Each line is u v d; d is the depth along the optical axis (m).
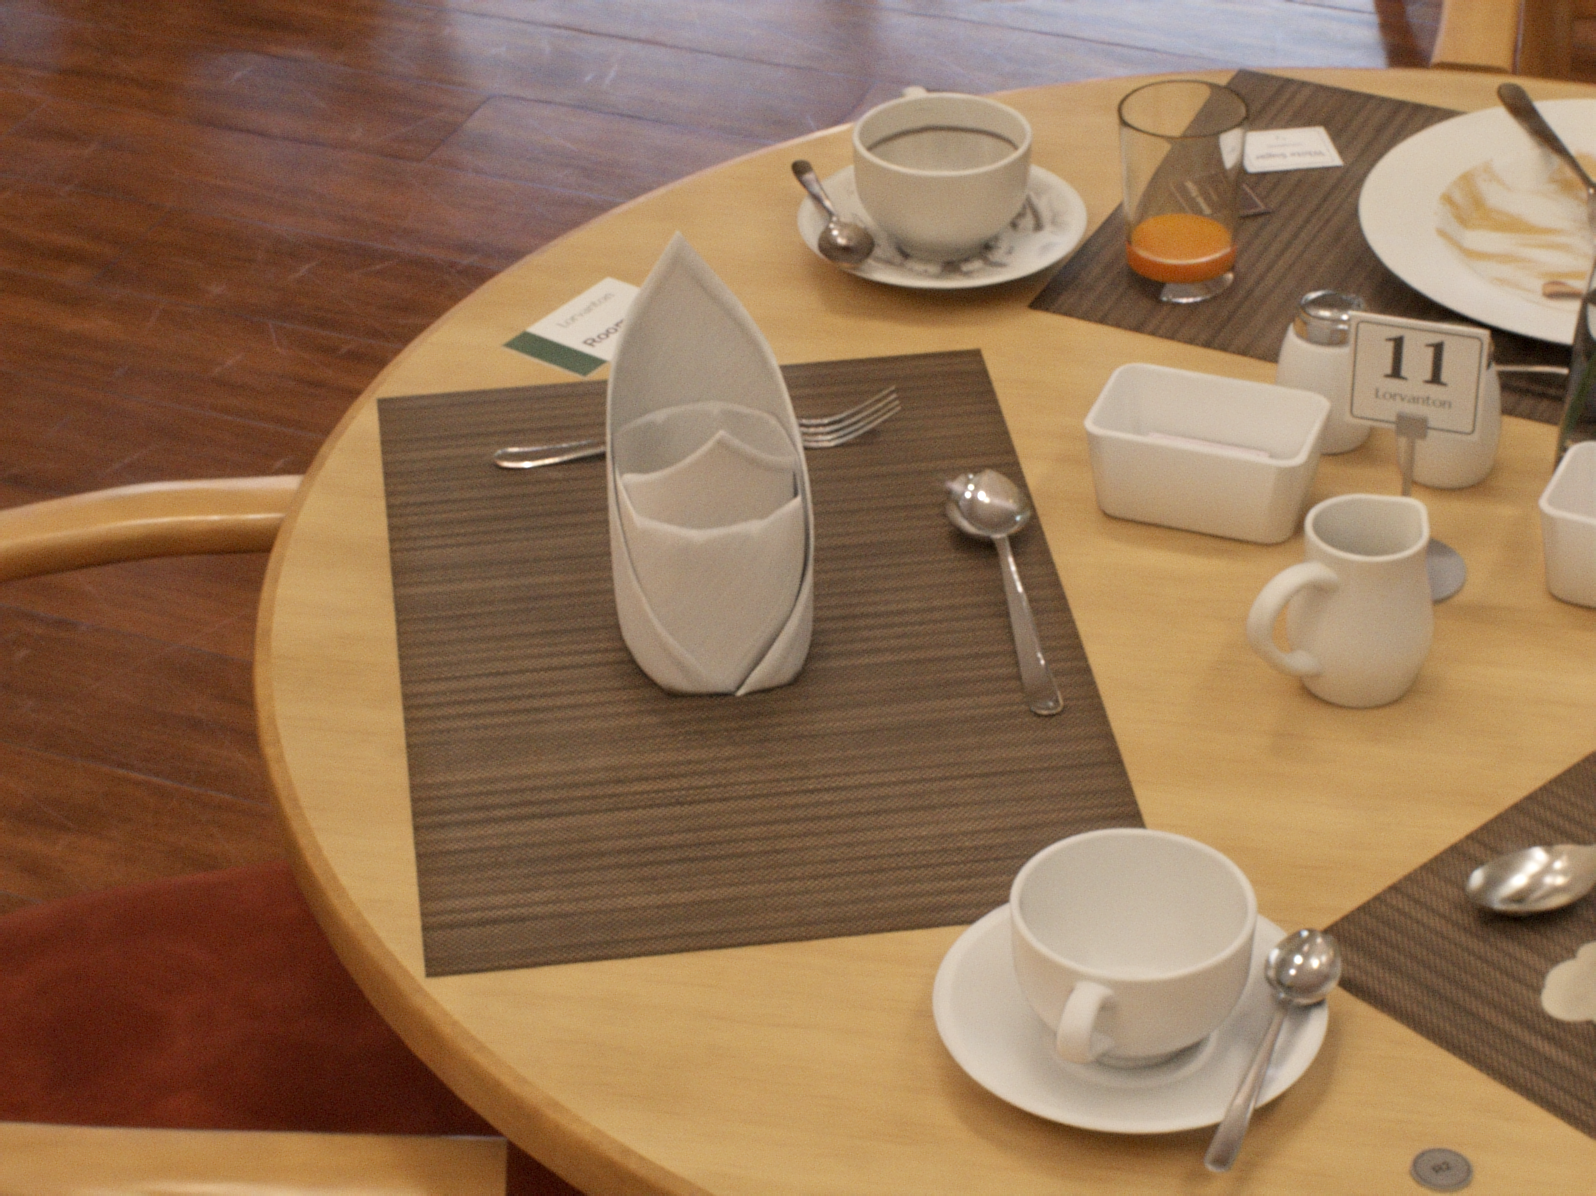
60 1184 1.511
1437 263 1.944
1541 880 1.554
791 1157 1.430
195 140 3.710
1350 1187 1.412
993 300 1.964
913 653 1.700
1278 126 2.118
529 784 1.624
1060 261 1.997
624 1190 1.435
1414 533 1.651
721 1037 1.488
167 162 3.673
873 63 3.826
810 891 1.561
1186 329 1.934
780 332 1.940
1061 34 3.874
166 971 1.903
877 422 1.842
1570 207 2.020
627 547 1.663
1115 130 2.119
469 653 1.706
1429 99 2.145
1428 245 1.960
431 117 3.743
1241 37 3.862
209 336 3.395
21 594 3.057
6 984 1.902
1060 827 1.593
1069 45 3.853
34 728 2.905
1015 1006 1.483
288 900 1.951
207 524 1.919
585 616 1.729
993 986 1.487
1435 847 1.580
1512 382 1.886
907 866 1.573
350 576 1.761
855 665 1.693
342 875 1.576
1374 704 1.659
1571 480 1.737
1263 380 1.893
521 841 1.591
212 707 2.924
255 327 3.407
